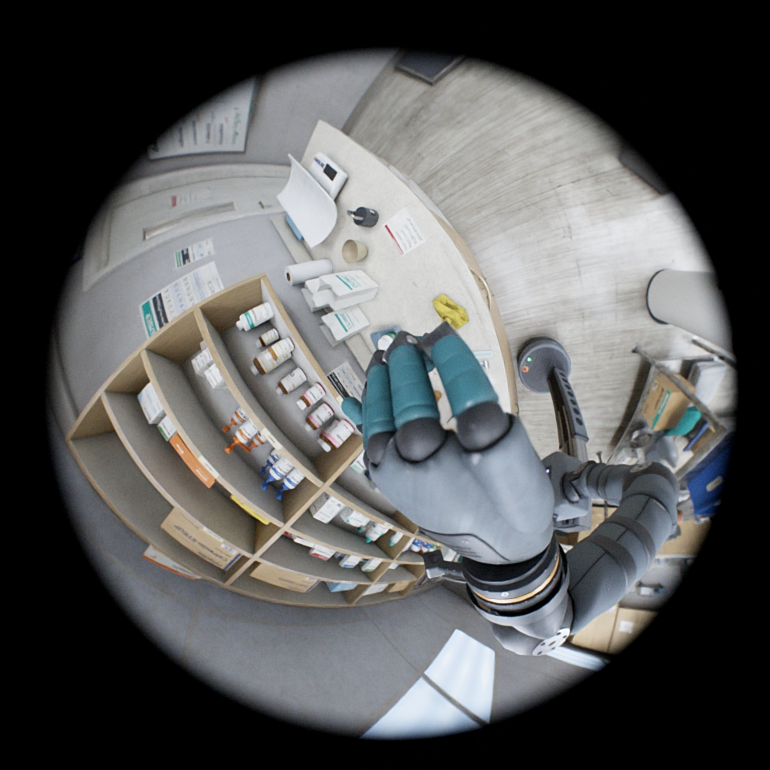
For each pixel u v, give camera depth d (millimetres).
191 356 242
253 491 287
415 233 287
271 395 477
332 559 460
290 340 385
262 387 454
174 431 145
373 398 68
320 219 309
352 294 435
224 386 285
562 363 611
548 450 1180
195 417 214
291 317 535
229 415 355
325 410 540
